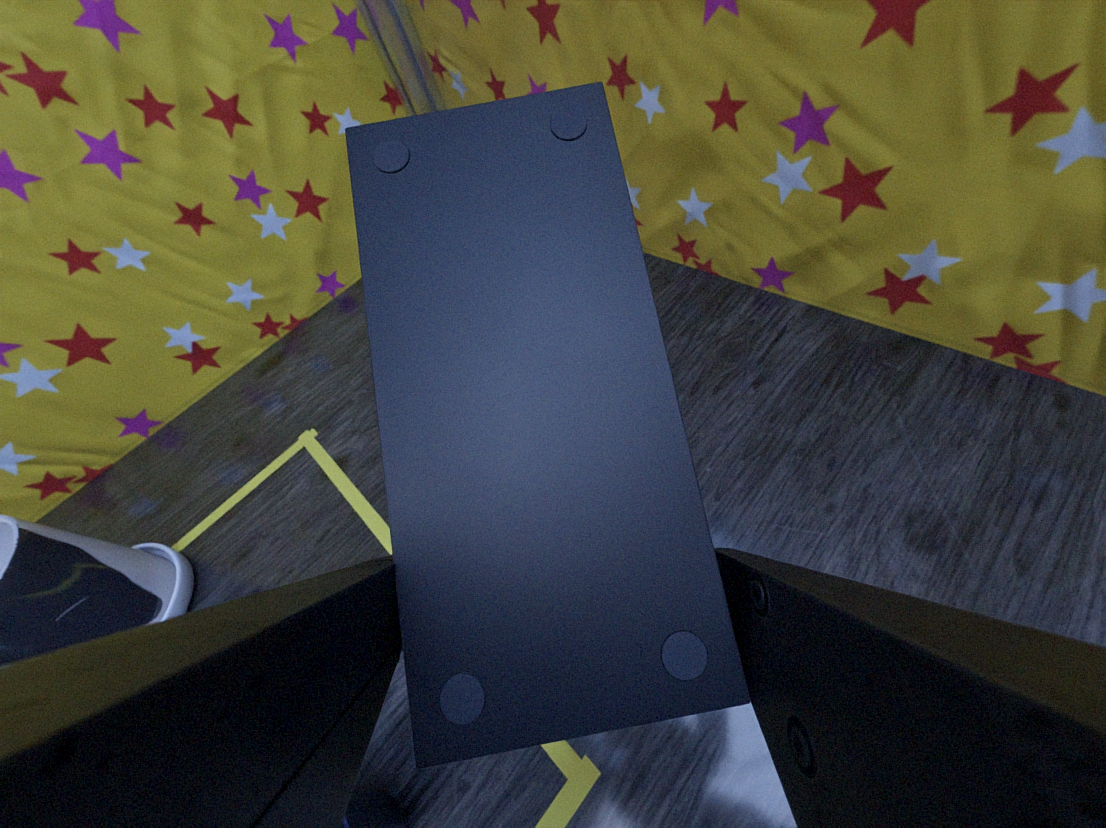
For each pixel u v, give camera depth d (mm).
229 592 373
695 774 240
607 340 103
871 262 345
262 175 484
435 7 453
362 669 79
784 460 330
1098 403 304
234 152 458
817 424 341
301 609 62
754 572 86
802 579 76
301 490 420
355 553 367
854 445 325
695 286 459
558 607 93
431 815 256
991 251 289
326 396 490
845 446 326
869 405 340
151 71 392
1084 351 295
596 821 238
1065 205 250
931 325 350
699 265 468
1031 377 324
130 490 473
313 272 570
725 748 244
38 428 446
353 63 498
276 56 448
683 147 381
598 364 102
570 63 395
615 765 250
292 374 527
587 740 260
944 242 302
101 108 381
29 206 377
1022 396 318
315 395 495
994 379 330
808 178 331
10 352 407
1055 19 207
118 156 400
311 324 580
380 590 87
